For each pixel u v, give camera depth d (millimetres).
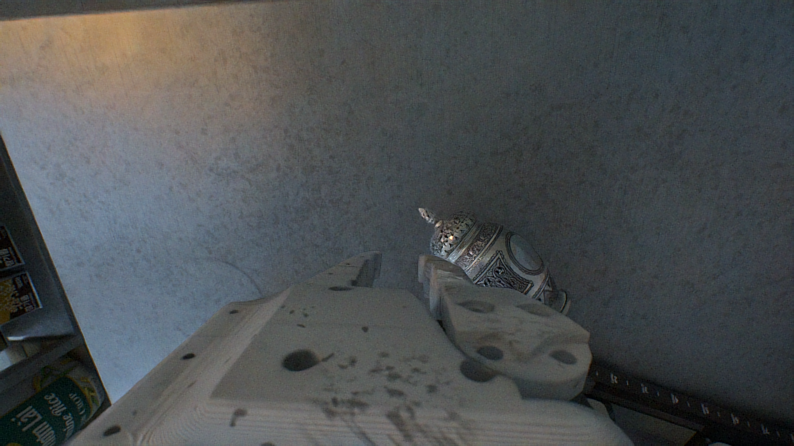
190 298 238
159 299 239
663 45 178
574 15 175
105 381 265
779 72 181
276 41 184
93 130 203
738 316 228
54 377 1175
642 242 214
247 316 58
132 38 186
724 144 193
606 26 177
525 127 194
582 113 190
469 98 190
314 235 220
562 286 225
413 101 192
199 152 205
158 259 229
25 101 199
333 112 195
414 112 193
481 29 179
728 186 201
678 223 209
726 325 230
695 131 191
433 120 194
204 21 182
